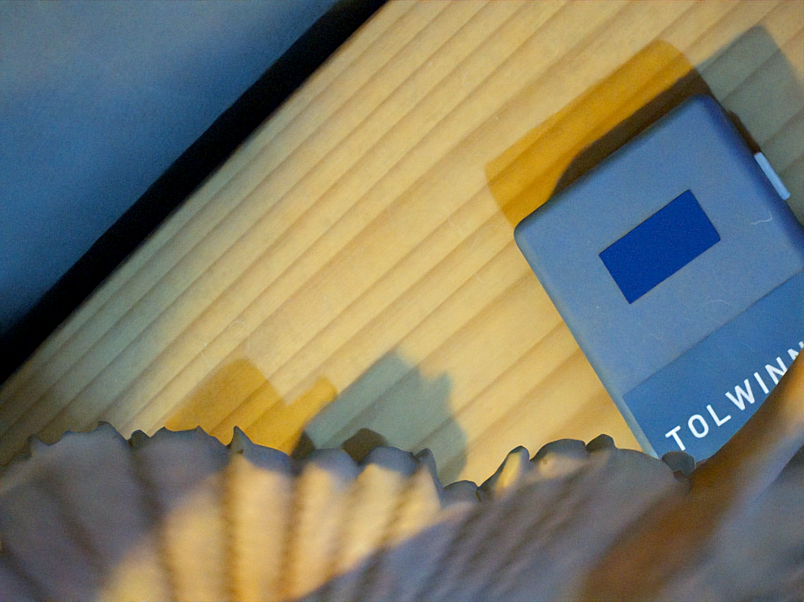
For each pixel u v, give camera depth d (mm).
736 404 424
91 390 526
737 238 427
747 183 427
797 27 440
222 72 505
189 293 513
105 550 88
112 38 452
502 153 474
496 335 471
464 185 478
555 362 463
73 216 520
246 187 507
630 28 460
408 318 483
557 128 467
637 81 458
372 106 491
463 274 476
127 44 459
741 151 429
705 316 429
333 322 492
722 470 96
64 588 89
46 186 495
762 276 424
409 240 484
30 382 537
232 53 499
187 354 512
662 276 434
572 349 462
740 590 98
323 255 495
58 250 532
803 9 439
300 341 496
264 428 500
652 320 435
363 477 89
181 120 513
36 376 536
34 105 454
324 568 93
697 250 431
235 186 509
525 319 468
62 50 441
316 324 495
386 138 489
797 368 94
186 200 517
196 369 511
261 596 93
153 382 517
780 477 99
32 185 489
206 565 90
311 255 497
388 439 483
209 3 468
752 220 425
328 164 496
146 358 519
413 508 91
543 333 465
